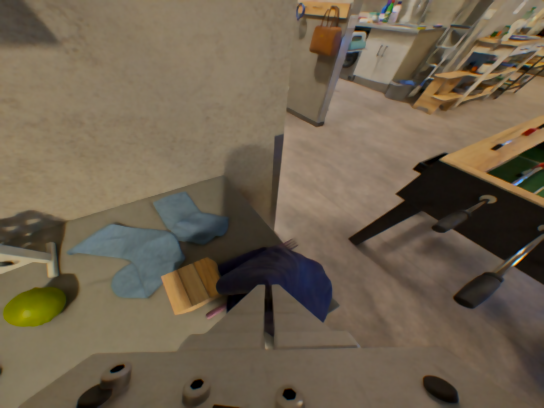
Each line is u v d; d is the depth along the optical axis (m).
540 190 0.657
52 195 0.356
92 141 0.309
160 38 0.243
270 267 0.203
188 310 0.275
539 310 1.035
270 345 0.276
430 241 1.314
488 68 2.323
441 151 2.049
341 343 0.066
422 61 2.846
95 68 0.239
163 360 0.054
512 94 3.195
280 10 0.274
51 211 0.384
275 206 0.918
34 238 0.391
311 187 1.663
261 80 0.351
